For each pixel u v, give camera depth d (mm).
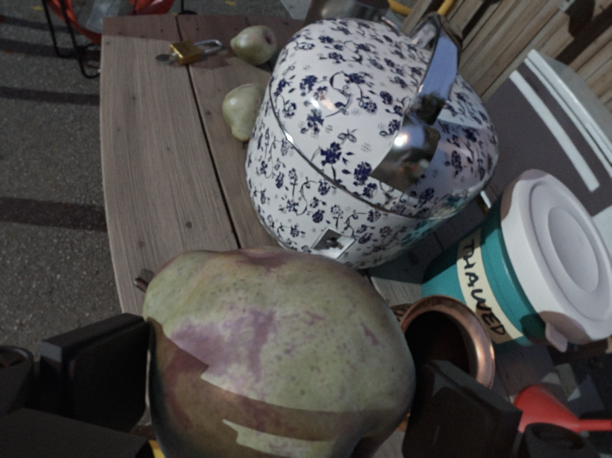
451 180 260
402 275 463
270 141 306
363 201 276
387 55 291
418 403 85
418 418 83
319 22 296
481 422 55
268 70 569
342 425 62
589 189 1325
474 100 320
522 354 479
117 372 67
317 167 273
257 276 78
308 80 251
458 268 387
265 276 78
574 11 1539
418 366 377
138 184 386
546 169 1514
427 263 490
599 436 1285
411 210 278
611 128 1347
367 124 242
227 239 397
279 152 298
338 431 61
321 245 359
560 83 1322
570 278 290
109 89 433
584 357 1127
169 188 399
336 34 283
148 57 489
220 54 549
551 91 1378
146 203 379
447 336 357
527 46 1963
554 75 1337
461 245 401
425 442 75
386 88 261
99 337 62
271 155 311
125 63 466
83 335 57
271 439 58
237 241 413
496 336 351
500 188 1793
